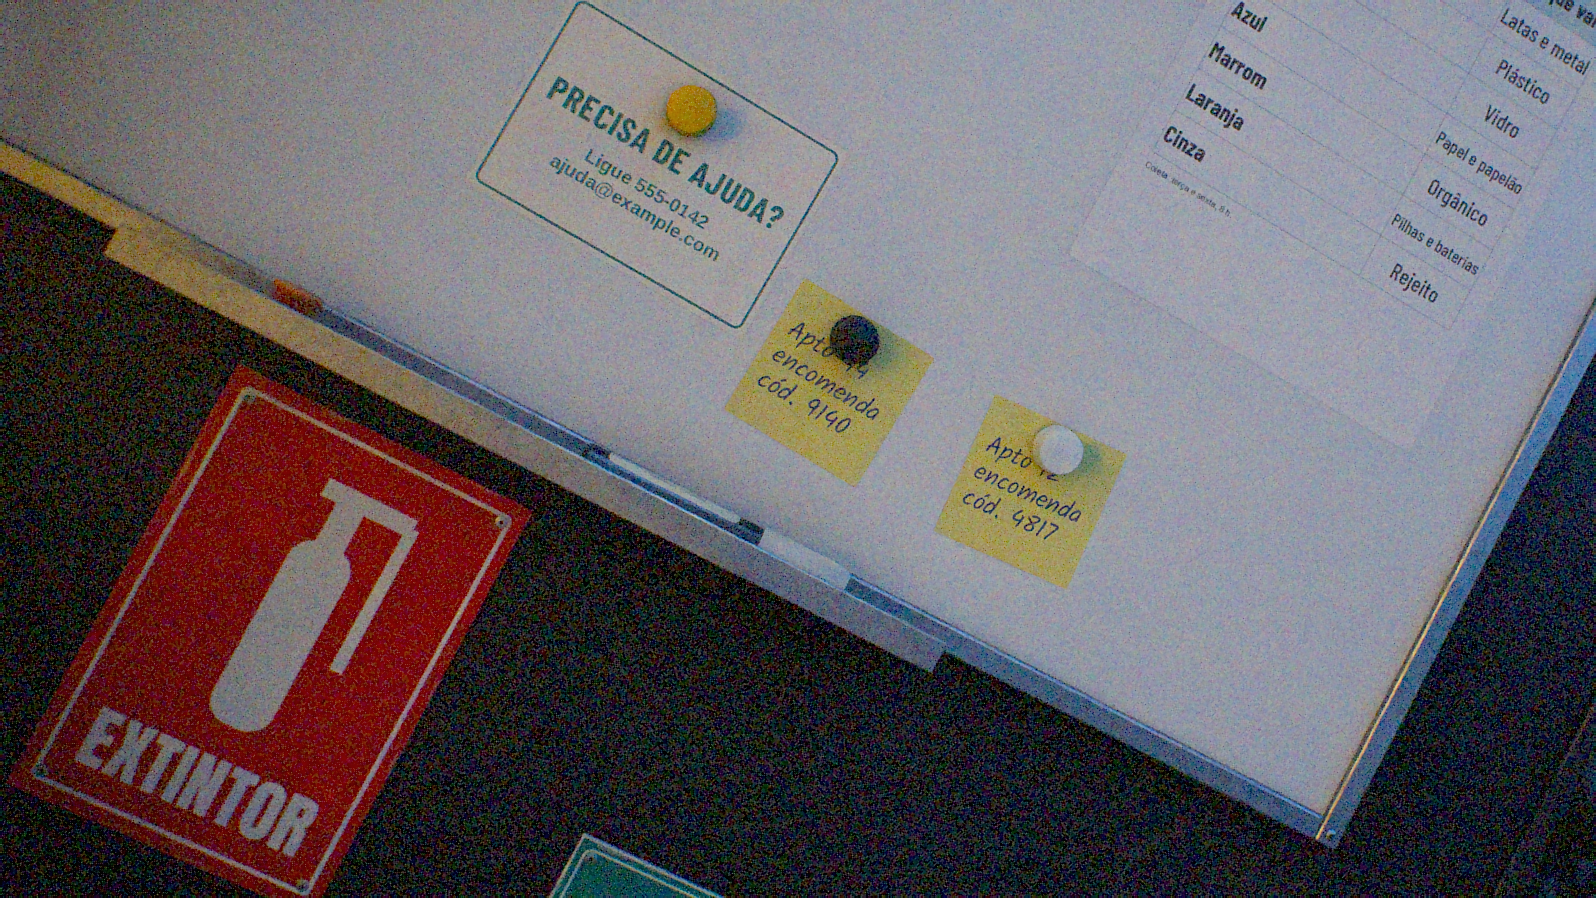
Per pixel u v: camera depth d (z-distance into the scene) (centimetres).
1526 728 104.2
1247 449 98.3
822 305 93.2
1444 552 101.0
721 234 91.9
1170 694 98.3
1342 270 98.6
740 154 91.9
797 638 95.5
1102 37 95.2
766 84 91.9
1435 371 100.1
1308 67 97.5
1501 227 100.3
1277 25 97.0
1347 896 102.7
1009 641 96.4
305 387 89.8
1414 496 100.4
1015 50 94.3
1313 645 99.8
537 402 90.7
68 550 88.2
